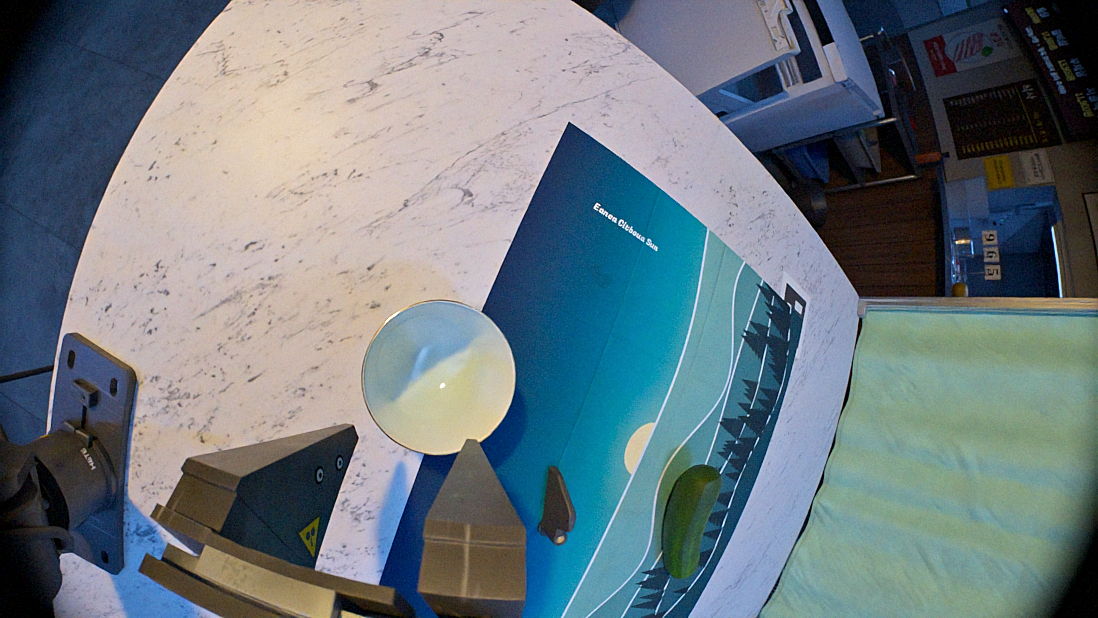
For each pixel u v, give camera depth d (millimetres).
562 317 297
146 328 159
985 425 316
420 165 247
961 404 372
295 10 190
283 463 100
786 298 450
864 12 1983
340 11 208
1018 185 717
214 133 176
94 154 528
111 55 493
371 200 233
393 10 227
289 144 204
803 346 479
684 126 360
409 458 246
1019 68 636
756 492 440
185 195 170
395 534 239
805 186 1638
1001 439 277
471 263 265
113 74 514
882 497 442
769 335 430
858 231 1532
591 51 308
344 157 223
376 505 234
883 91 1420
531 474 288
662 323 344
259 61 185
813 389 503
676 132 354
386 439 239
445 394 245
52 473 77
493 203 272
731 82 888
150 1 523
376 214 235
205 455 81
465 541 78
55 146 435
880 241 1399
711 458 385
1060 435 190
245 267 195
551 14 289
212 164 178
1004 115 755
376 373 209
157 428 160
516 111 277
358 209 229
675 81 357
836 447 570
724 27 817
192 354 177
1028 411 252
